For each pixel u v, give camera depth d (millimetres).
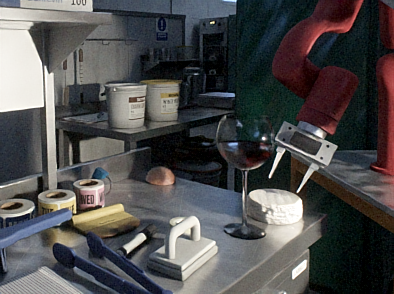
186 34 7639
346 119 1609
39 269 664
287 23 1737
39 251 752
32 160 2209
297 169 1344
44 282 626
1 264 679
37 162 2230
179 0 7457
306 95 945
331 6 934
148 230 790
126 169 1169
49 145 948
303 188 1360
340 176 1105
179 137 3057
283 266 751
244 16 1885
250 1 1858
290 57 905
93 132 2001
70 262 687
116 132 1886
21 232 705
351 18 931
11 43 879
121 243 776
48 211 858
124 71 2643
